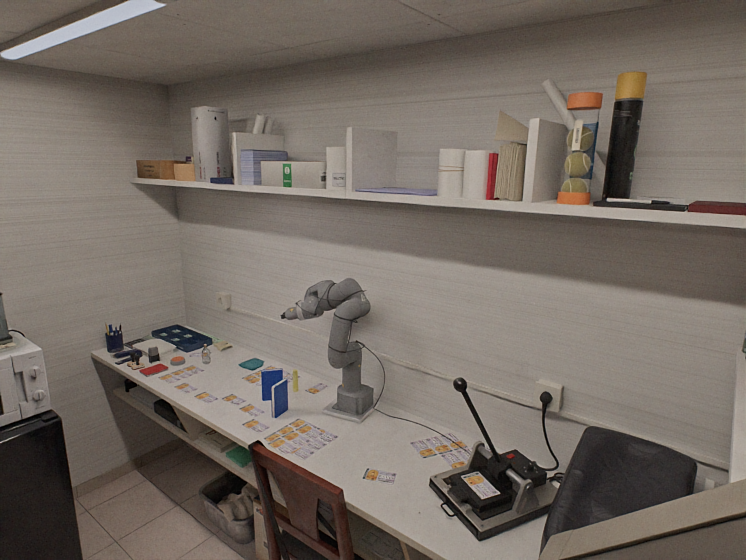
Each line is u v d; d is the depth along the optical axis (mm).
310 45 1706
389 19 1385
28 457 1745
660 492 1194
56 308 2386
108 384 2655
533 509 1374
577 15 1322
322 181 1754
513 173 1272
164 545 2297
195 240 2753
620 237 1368
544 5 1244
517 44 1451
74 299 2446
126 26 1501
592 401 1499
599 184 1378
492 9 1283
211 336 2791
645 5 1236
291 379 2263
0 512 1698
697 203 1064
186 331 2807
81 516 2475
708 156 1209
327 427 1857
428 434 1820
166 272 2824
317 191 1715
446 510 1421
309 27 1480
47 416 1822
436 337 1826
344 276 2070
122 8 1218
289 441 1757
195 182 2184
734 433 830
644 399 1404
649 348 1372
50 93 2223
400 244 1854
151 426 2904
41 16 1410
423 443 1760
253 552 2264
